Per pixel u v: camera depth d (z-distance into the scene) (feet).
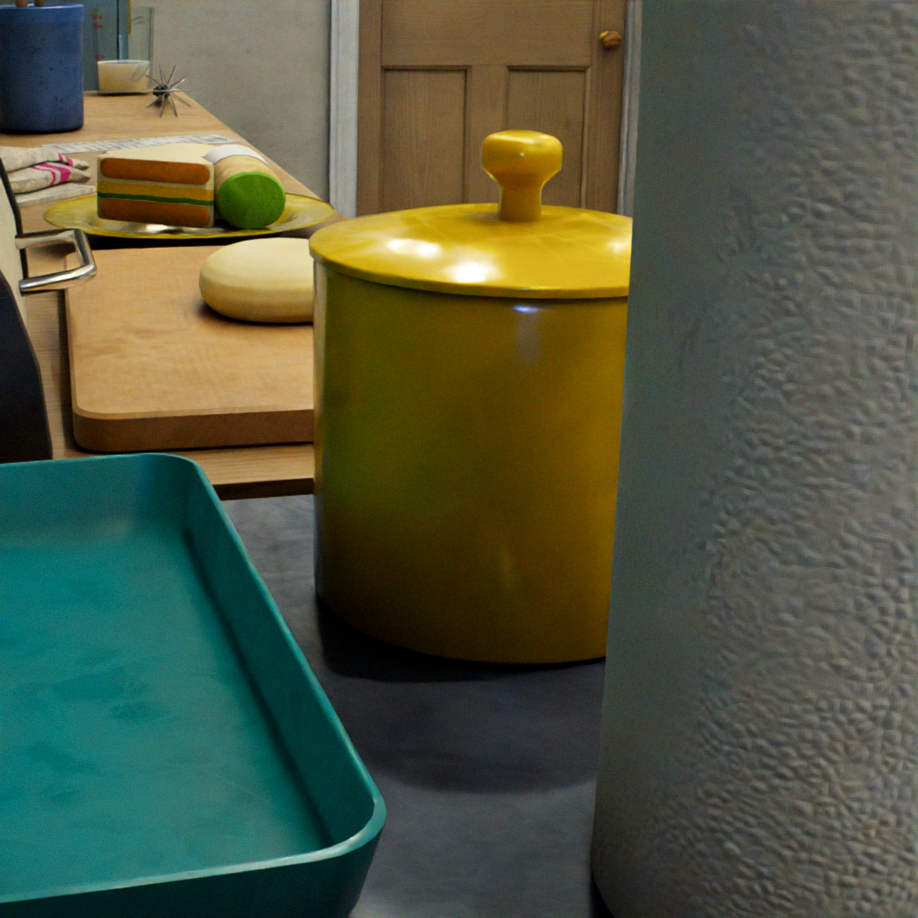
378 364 1.481
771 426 0.915
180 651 1.523
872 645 0.920
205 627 1.573
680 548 0.989
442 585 1.510
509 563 1.490
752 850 0.993
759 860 0.992
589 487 1.477
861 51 0.827
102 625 1.574
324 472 1.596
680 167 0.936
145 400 2.165
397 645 1.553
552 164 1.554
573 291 1.406
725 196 0.905
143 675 1.470
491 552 1.488
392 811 1.270
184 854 1.180
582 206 14.387
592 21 13.854
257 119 12.660
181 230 3.651
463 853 1.212
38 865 1.155
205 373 2.304
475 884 1.171
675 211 0.948
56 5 5.690
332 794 1.186
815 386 0.892
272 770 1.301
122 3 8.626
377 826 1.070
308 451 2.155
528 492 1.467
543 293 1.404
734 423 0.932
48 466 1.786
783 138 0.867
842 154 0.848
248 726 1.376
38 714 1.387
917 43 0.814
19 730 1.356
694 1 0.900
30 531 1.782
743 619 0.958
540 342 1.422
